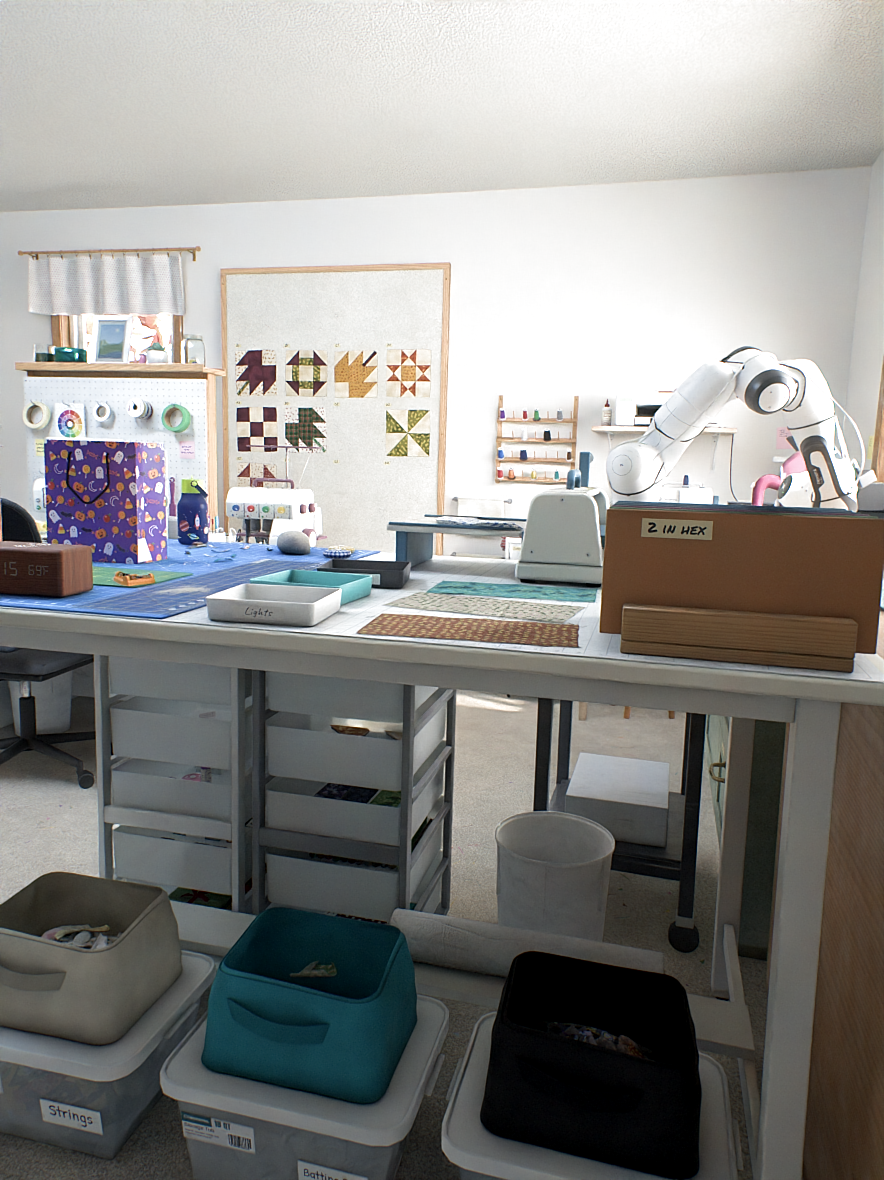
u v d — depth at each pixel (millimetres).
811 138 3443
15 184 4350
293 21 2622
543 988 1397
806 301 3880
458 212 4220
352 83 3032
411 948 1578
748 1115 1308
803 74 2894
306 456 4570
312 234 4425
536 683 1063
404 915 1611
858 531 954
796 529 970
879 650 1139
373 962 1474
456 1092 1285
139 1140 1439
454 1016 1763
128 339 3427
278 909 1490
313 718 1947
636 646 996
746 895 1987
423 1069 1334
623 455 2003
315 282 4428
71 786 2898
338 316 4420
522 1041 1191
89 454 1635
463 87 3036
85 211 4737
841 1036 1194
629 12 2519
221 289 4561
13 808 2715
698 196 3936
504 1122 1202
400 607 1267
